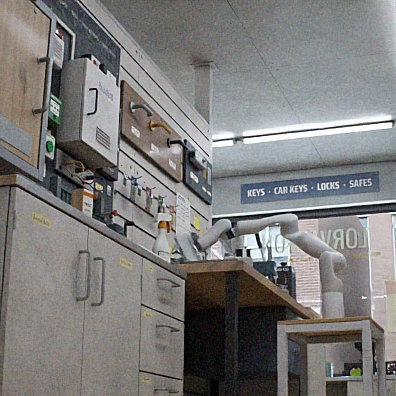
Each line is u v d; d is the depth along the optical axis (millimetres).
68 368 2191
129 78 3725
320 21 4429
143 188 3778
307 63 4928
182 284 3107
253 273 3229
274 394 4365
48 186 2834
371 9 4287
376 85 5208
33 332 2035
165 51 4803
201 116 4698
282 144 6263
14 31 2412
